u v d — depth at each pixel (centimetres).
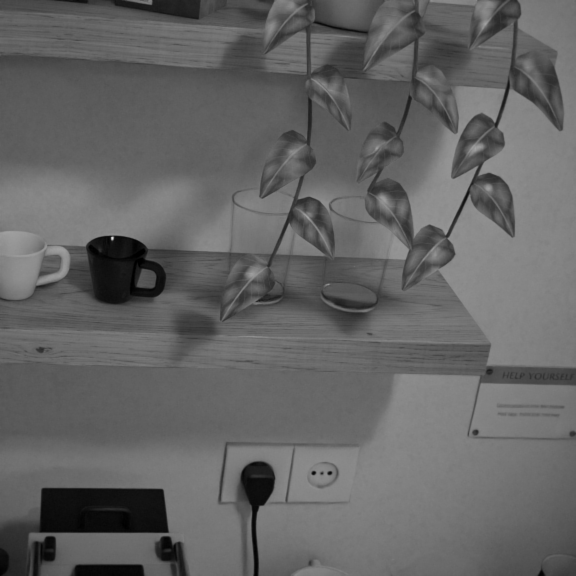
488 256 126.6
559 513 143.7
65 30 90.0
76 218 118.2
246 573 141.1
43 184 116.1
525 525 143.8
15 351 101.5
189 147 116.5
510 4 87.5
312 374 130.1
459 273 127.0
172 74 113.0
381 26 86.0
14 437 128.4
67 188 116.7
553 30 116.3
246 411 131.0
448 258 95.3
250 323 106.5
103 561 106.2
